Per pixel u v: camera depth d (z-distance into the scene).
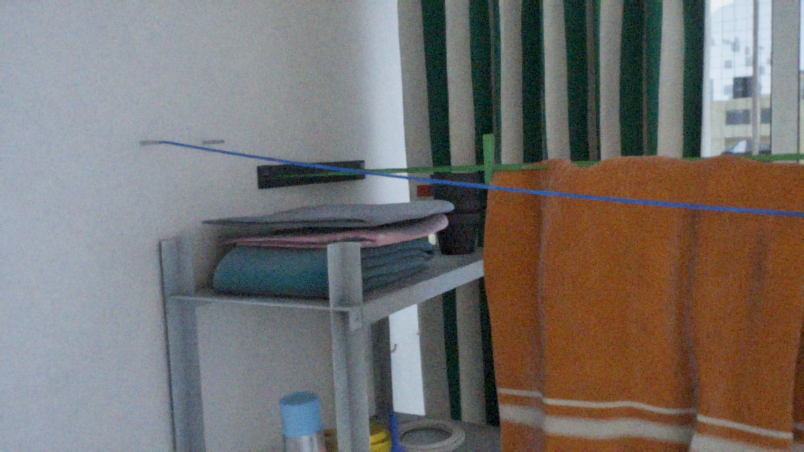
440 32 1.585
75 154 0.945
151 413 1.057
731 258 0.930
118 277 1.005
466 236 1.340
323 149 1.419
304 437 1.005
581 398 1.011
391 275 1.093
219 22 1.170
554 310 1.019
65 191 0.933
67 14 0.934
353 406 0.954
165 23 1.074
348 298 0.939
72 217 0.942
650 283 0.959
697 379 0.950
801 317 0.896
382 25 1.607
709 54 1.310
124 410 1.016
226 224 1.087
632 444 1.006
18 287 0.880
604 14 1.329
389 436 1.084
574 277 1.007
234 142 1.202
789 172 0.883
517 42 1.454
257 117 1.251
